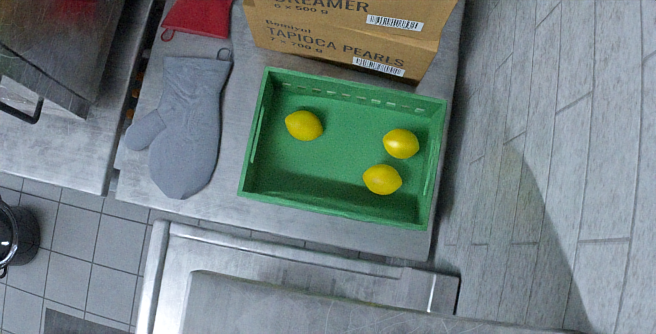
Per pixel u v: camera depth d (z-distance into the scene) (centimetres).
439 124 101.6
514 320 60.0
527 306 57.0
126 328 194.9
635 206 38.3
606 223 42.8
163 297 109.7
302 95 114.4
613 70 45.8
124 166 112.4
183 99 112.3
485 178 86.5
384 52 101.2
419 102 104.4
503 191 75.4
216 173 112.6
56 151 112.6
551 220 55.7
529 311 56.1
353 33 95.9
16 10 71.0
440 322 40.0
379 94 104.4
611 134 44.7
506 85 83.1
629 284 36.7
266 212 111.7
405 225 98.9
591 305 42.2
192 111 112.1
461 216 98.0
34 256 195.2
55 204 200.9
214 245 111.5
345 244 111.1
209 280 40.1
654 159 36.4
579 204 49.3
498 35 92.8
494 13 98.1
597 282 42.1
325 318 39.9
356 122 113.8
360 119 113.9
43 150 112.5
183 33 116.8
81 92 100.8
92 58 102.4
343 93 108.5
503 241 70.9
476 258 82.4
